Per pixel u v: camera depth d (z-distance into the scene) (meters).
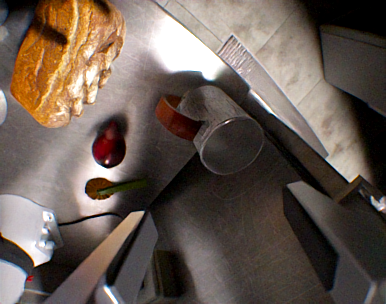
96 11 0.165
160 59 0.283
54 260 0.521
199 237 0.339
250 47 1.131
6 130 0.273
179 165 0.417
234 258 0.270
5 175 0.318
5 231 0.297
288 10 1.032
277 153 0.288
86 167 0.360
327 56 1.216
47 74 0.186
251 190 0.298
